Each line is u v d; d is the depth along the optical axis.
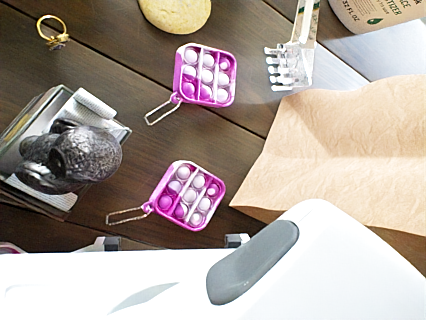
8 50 0.321
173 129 0.401
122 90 0.373
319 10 0.515
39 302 0.170
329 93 0.420
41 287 0.188
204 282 0.118
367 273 0.107
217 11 0.430
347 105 0.397
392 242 0.320
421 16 0.480
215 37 0.428
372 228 0.308
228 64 0.423
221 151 0.433
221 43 0.432
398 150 0.341
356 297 0.105
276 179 0.427
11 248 0.316
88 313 0.162
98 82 0.361
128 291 0.167
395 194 0.307
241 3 0.447
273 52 0.469
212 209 0.414
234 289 0.103
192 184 0.404
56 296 0.180
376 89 0.371
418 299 0.111
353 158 0.376
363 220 0.311
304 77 0.460
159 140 0.393
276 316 0.099
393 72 0.601
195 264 0.210
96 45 0.359
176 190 0.390
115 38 0.369
